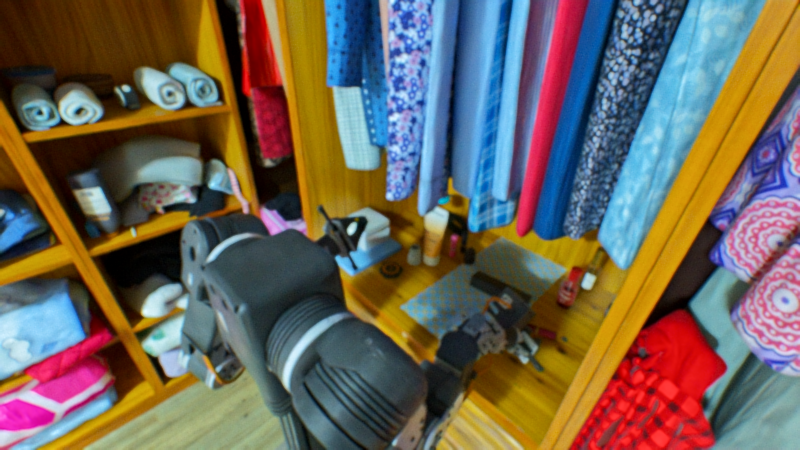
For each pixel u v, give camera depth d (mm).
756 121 293
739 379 606
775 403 478
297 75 818
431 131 504
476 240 1192
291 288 357
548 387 742
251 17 1060
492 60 549
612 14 404
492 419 705
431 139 511
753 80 286
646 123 459
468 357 559
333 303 378
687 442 571
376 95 744
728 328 668
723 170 320
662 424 545
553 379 758
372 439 290
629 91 408
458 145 638
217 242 468
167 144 1265
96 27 1139
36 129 880
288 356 330
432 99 480
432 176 549
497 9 509
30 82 1015
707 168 333
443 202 1185
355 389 292
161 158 1213
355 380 297
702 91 375
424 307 920
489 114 562
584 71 430
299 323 343
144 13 1207
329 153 974
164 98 1048
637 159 483
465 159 646
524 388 738
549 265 1092
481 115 596
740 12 338
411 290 973
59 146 1194
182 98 1074
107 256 1431
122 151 1200
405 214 1317
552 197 547
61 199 1043
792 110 542
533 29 501
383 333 326
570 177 533
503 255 1126
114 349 1570
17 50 1044
